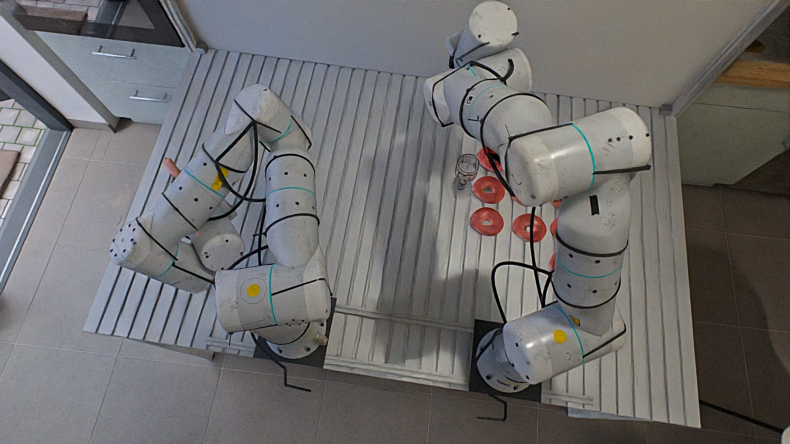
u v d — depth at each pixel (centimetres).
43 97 231.8
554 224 141.1
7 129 252.9
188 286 110.3
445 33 142.5
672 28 129.0
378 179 147.7
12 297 220.6
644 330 132.2
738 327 221.9
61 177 243.2
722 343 219.1
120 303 132.2
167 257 103.6
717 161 214.8
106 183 242.5
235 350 128.1
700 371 214.3
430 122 155.6
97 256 228.4
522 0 127.6
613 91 155.2
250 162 107.0
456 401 207.6
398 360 128.0
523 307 133.9
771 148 201.2
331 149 151.2
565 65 147.5
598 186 68.4
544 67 149.6
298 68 162.5
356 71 162.5
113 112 236.4
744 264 233.2
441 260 138.5
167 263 103.9
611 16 128.2
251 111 100.5
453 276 136.8
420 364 128.9
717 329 221.4
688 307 134.8
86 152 248.8
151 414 203.5
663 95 153.5
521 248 140.3
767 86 164.9
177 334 129.5
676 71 143.2
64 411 203.4
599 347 87.4
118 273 135.7
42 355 211.5
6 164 242.7
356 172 148.4
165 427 201.8
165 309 131.8
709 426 206.1
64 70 214.6
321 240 140.0
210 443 199.8
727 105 179.5
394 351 128.8
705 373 214.1
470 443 201.7
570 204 73.0
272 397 206.8
